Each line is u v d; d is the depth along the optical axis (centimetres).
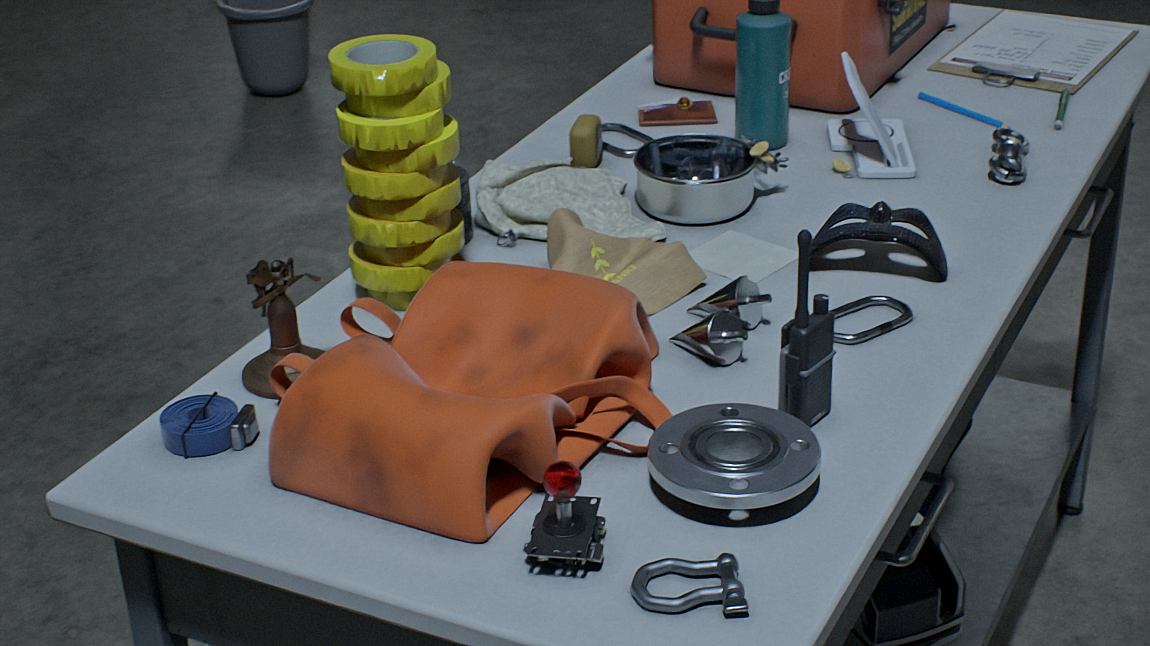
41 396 366.5
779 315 194.9
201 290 408.3
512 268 185.8
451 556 156.2
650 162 224.8
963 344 187.7
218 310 399.0
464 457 156.4
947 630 243.0
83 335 390.2
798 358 168.2
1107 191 250.5
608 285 180.3
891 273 203.2
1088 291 295.0
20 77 543.7
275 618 167.5
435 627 150.0
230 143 489.4
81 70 547.7
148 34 577.3
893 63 258.9
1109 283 293.6
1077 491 313.5
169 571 171.9
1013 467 288.0
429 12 588.8
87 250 429.8
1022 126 242.1
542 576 153.1
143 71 545.1
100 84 535.8
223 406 175.8
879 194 223.2
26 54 563.1
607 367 179.1
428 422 158.2
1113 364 364.4
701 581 151.8
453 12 588.0
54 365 378.3
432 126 187.9
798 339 167.6
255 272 179.2
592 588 151.4
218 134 495.8
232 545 158.8
